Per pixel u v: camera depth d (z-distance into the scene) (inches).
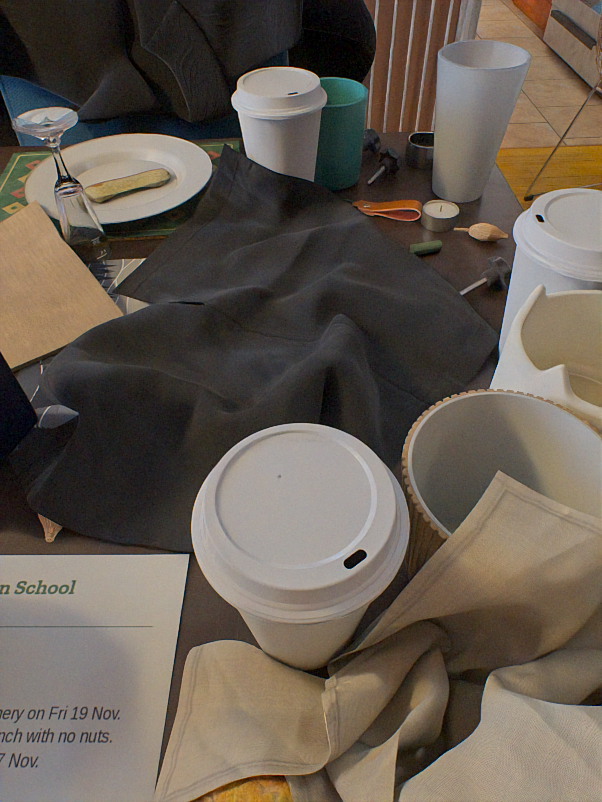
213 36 30.76
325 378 15.13
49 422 16.70
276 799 8.71
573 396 11.27
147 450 15.65
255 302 19.62
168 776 9.98
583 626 11.81
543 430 11.50
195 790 9.24
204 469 15.24
